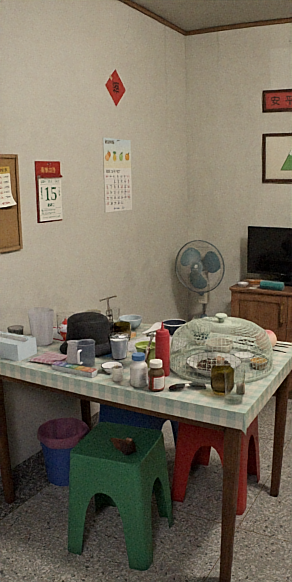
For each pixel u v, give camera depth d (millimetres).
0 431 2200
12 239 2286
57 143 2507
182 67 3623
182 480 2279
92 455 1869
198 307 4021
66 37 2468
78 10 2522
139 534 1834
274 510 2203
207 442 2200
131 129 3096
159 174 3460
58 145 2515
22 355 2062
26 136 2309
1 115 2156
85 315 2117
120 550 1977
